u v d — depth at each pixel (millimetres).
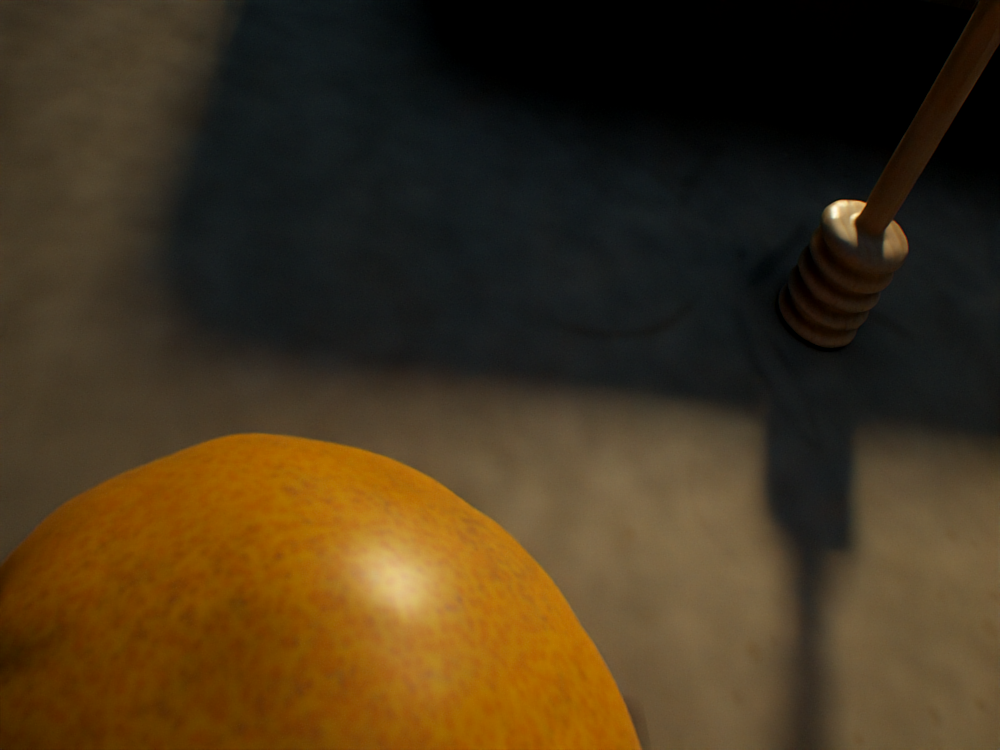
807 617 154
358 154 209
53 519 79
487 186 211
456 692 62
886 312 210
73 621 63
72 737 57
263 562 65
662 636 146
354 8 249
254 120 209
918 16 223
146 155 194
